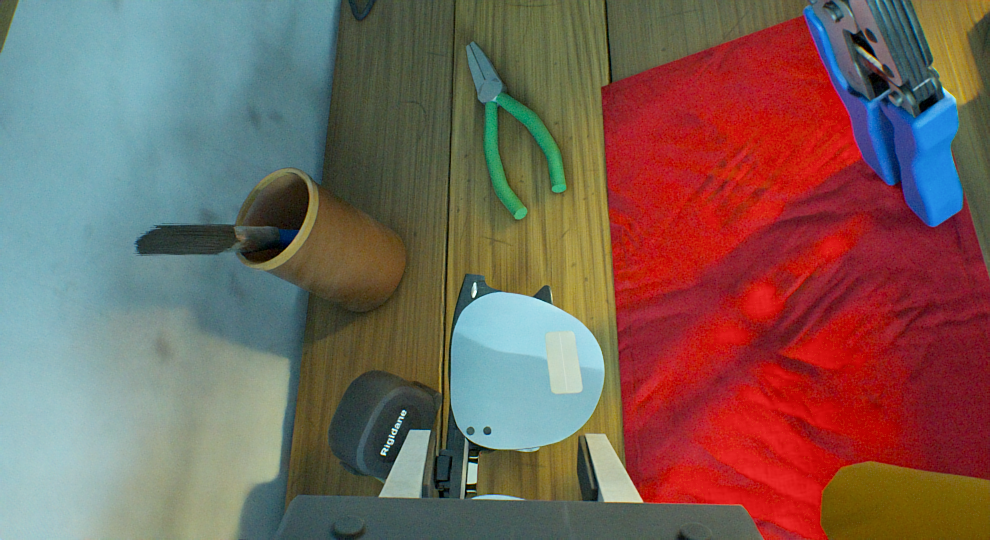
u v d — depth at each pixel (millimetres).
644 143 553
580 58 616
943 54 465
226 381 610
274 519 618
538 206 584
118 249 554
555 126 603
